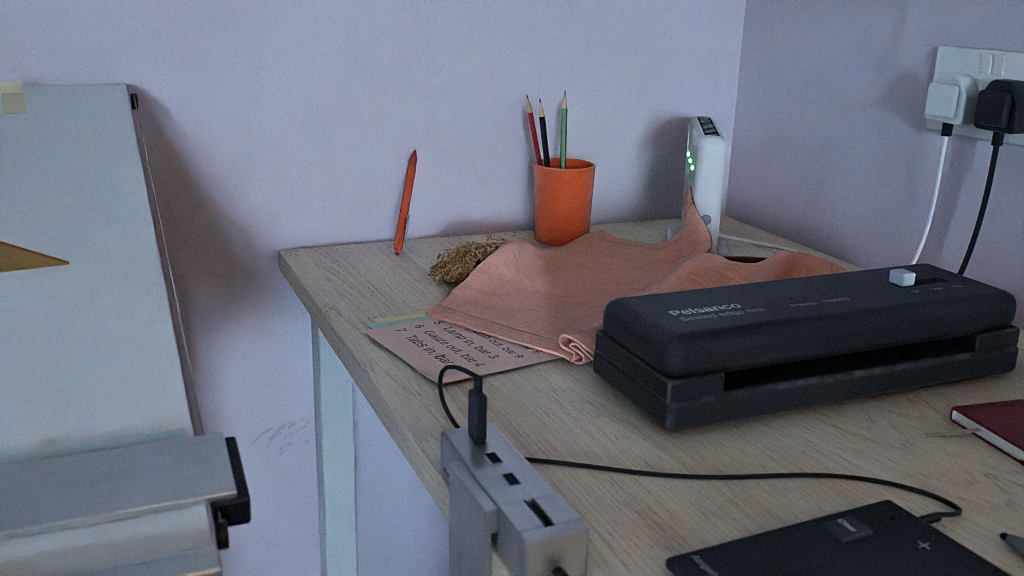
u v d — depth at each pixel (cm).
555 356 82.6
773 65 126.2
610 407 73.8
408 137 117.2
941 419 73.5
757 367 71.3
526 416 71.9
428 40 114.6
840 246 118.1
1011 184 95.3
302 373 121.0
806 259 98.3
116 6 100.7
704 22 128.6
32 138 85.1
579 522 52.4
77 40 100.2
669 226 128.9
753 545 54.5
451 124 118.9
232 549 124.5
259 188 112.0
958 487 63.6
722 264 90.9
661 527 57.8
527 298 96.0
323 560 123.1
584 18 121.7
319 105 111.9
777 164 127.4
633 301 74.8
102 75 102.1
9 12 97.1
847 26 113.4
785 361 71.9
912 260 102.9
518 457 59.3
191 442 54.4
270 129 110.5
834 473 64.2
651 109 129.4
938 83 97.8
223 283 113.7
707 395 69.2
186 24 103.8
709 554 53.5
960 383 80.3
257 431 120.9
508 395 75.4
